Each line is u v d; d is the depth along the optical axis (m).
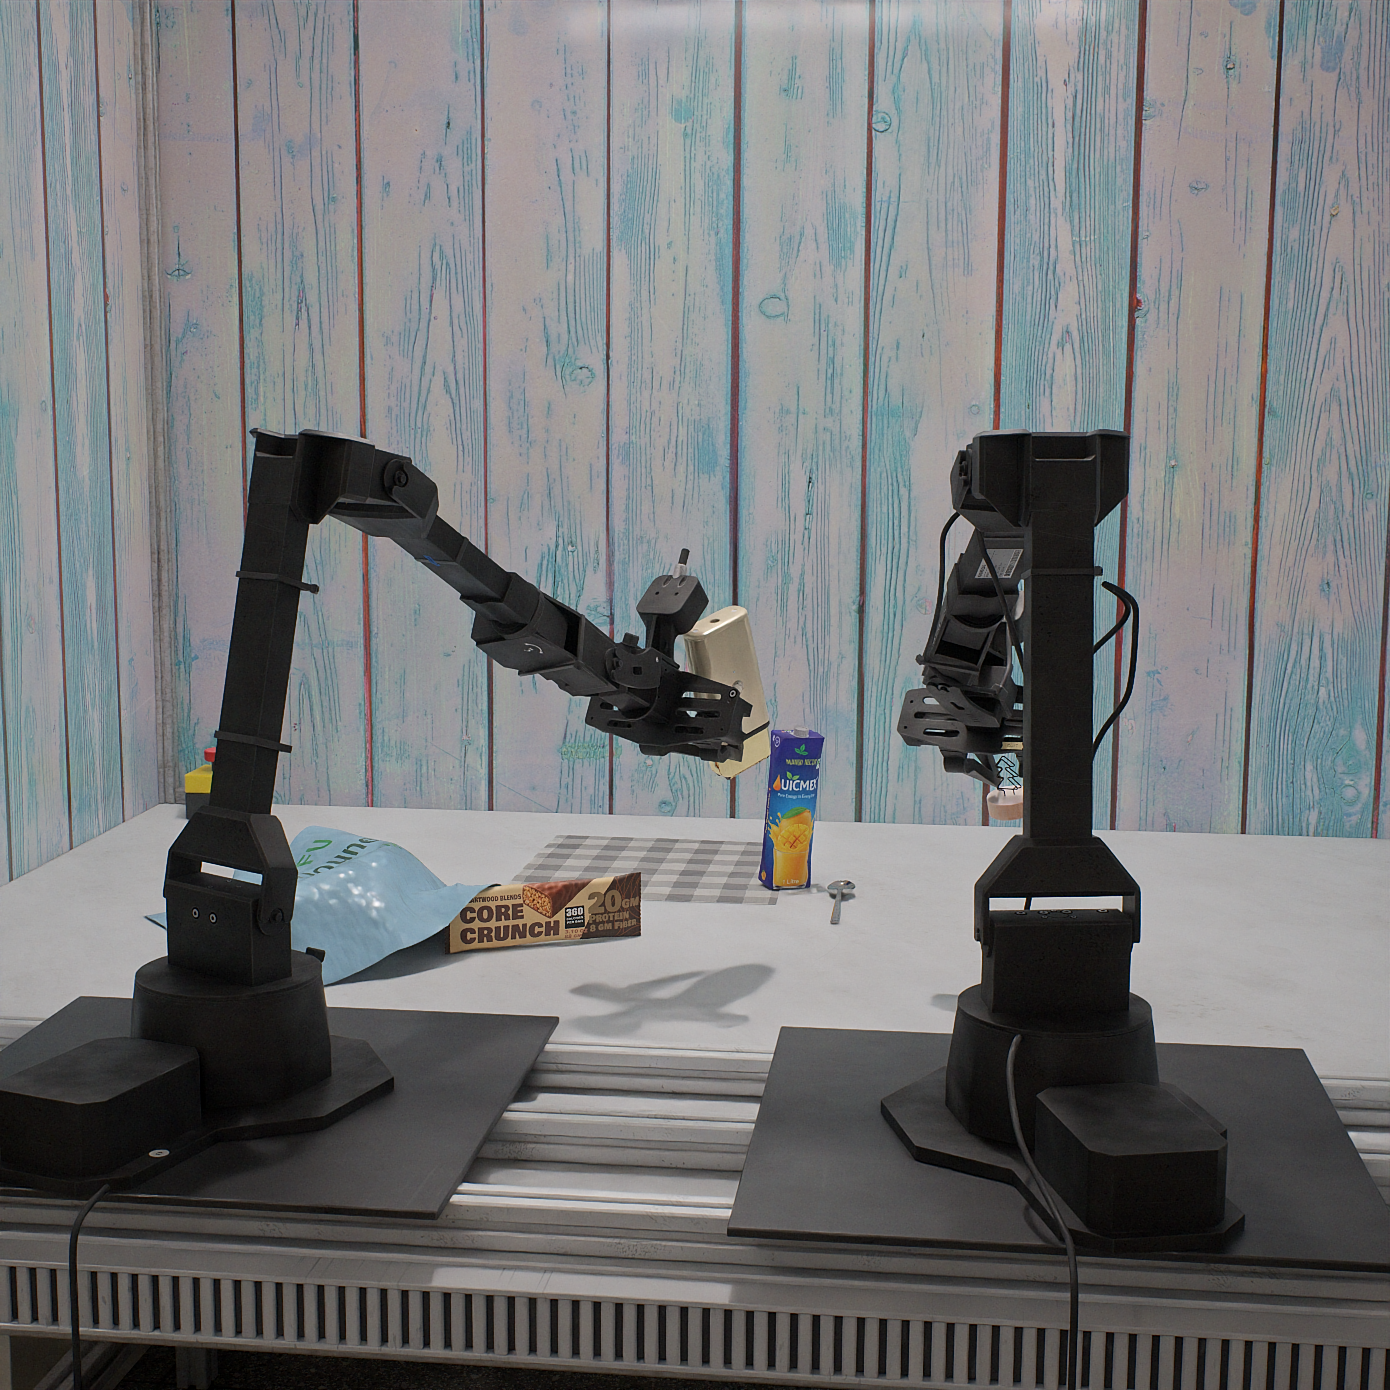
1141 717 2.394
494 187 2.397
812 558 2.414
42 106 2.169
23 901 2.056
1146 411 2.343
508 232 2.402
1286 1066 1.463
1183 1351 1.143
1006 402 2.361
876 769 2.441
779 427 2.397
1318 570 2.345
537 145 2.383
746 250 2.372
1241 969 1.839
